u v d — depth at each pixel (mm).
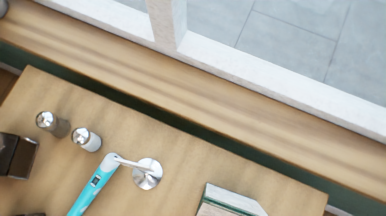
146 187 625
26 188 627
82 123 665
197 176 637
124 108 675
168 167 641
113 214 615
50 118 582
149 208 619
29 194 624
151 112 1024
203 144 655
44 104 676
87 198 596
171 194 626
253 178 636
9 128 661
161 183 632
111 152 649
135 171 632
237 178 636
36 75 694
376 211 972
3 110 672
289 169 945
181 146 653
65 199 622
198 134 1032
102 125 664
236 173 639
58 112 671
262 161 1000
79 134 569
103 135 658
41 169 638
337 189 922
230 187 631
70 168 639
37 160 643
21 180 632
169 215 615
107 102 678
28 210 616
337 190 934
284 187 632
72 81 1102
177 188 630
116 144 653
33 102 677
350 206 1069
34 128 661
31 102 677
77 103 677
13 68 1369
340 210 1212
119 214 615
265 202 624
